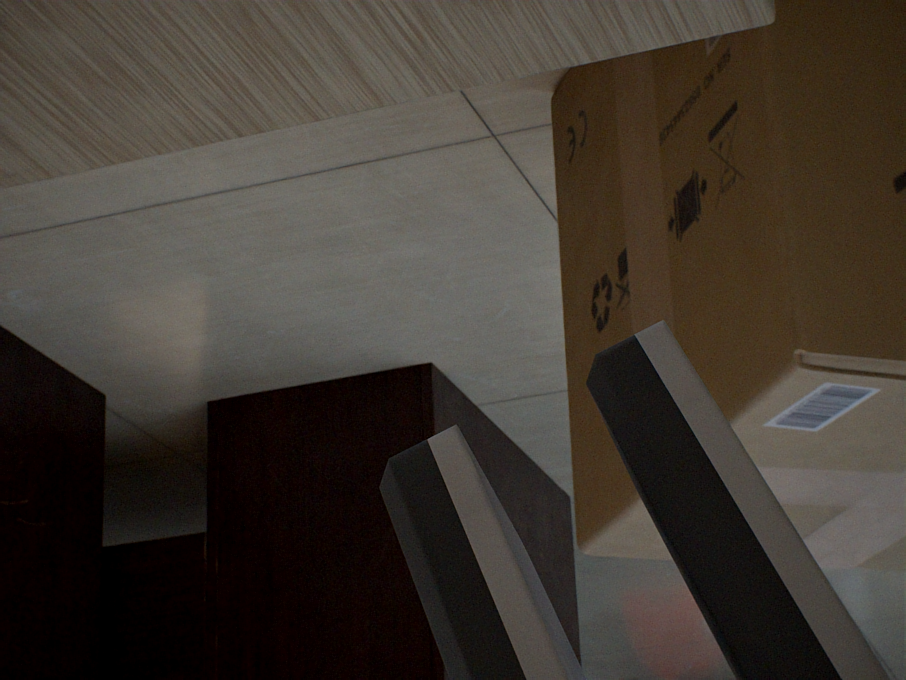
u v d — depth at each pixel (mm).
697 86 1821
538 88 2215
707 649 4580
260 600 2890
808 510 1915
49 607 2741
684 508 169
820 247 1628
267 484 2951
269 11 626
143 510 3500
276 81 665
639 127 1952
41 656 2700
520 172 2396
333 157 2342
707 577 164
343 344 2856
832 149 1668
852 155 1672
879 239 1647
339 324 2790
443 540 178
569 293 2108
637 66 1970
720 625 161
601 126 2055
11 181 722
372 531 2868
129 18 627
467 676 165
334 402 2960
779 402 1650
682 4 632
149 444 3198
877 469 1812
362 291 2692
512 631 166
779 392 1632
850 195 1656
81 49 642
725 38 1768
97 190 2394
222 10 625
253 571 2910
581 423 2042
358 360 2913
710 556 164
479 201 2462
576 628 3422
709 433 174
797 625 155
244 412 3006
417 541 179
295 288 2674
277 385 2989
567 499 3504
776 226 1638
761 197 1670
